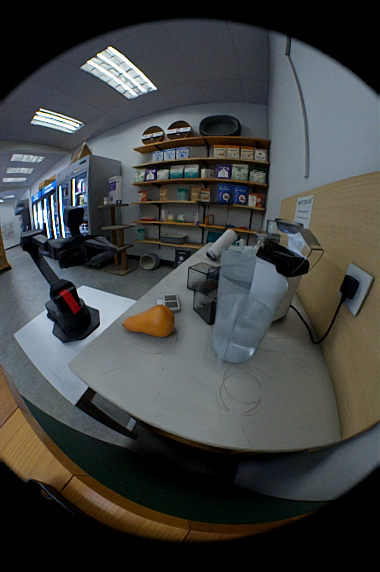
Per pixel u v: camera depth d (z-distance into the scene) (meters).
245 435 0.135
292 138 0.569
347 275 0.204
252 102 1.190
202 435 0.140
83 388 0.266
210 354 0.279
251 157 1.516
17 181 2.592
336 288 0.267
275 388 0.202
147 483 0.109
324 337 0.245
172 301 0.420
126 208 2.706
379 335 0.107
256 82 0.732
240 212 2.126
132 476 0.118
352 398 0.109
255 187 1.857
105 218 2.393
